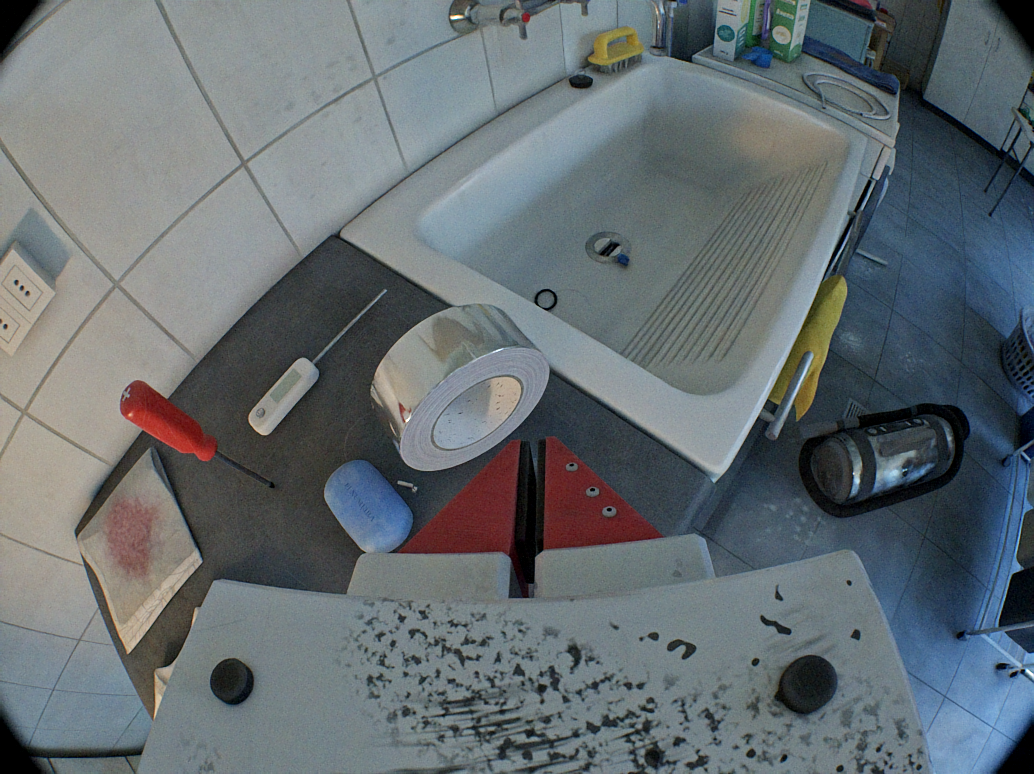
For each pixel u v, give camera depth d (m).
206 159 0.371
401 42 0.465
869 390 1.254
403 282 0.507
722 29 0.759
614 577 0.062
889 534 1.020
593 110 0.710
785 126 0.679
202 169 0.374
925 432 0.840
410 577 0.067
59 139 0.213
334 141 0.492
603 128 0.764
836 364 1.319
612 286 0.801
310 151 0.474
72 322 0.320
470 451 0.376
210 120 0.347
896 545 0.998
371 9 0.400
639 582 0.060
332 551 0.365
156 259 0.384
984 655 0.707
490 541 0.076
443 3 0.464
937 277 1.438
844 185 0.521
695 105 0.785
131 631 0.326
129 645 0.319
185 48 0.270
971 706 0.633
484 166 0.607
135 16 0.201
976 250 1.491
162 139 0.314
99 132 0.249
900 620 0.884
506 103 0.681
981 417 1.108
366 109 0.498
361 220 0.579
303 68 0.394
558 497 0.084
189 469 0.423
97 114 0.235
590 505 0.080
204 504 0.400
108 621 0.334
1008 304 1.309
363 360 0.460
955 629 0.801
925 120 2.178
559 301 0.798
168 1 0.218
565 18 0.639
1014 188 1.757
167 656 0.317
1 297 0.211
